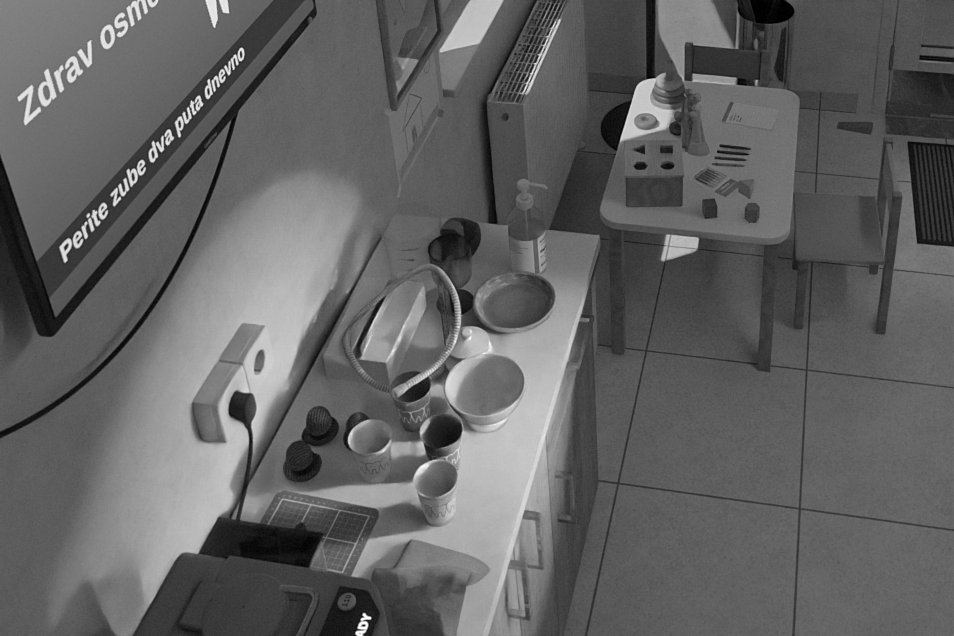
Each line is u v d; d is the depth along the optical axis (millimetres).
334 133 2178
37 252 1251
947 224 3742
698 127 3230
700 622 2583
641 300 3470
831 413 3087
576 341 2354
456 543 1800
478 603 1713
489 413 1998
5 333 1301
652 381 3194
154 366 1613
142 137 1435
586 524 2648
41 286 1263
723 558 2720
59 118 1272
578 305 2249
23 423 1259
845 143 4144
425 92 2681
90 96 1324
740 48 4048
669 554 2731
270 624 1406
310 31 2041
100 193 1356
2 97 1179
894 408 3098
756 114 3423
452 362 2058
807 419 3071
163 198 1494
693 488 2889
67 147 1289
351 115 2254
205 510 1787
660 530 2787
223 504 1844
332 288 2221
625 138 3342
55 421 1402
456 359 2049
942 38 4756
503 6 3197
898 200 3096
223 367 1778
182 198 1655
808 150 4111
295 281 2053
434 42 2682
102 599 1528
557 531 2298
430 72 2707
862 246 3247
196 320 1719
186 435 1714
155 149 1465
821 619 2584
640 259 3628
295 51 1987
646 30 4035
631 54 4367
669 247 3674
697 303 3455
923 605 2609
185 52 1520
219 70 1611
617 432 3044
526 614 1914
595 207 3854
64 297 1303
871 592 2639
